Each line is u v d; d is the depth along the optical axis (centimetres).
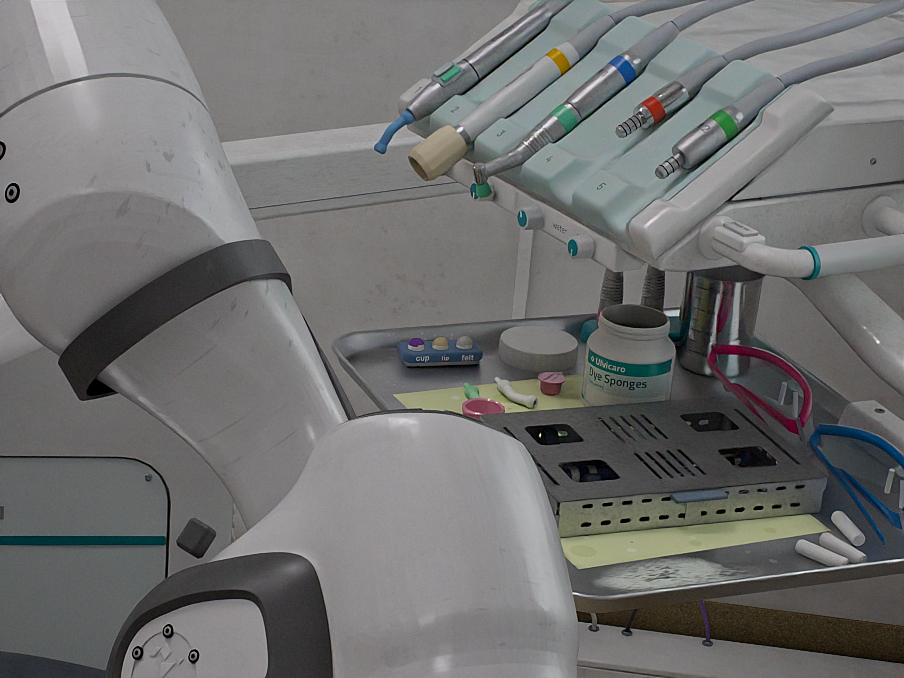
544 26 177.2
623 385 170.1
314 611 77.0
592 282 293.6
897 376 161.7
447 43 284.8
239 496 95.3
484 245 293.7
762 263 149.7
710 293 178.8
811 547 151.8
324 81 288.5
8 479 223.7
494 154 166.6
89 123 90.4
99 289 90.2
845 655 307.7
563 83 170.5
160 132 91.3
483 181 163.6
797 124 154.6
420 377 176.6
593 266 292.8
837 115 157.8
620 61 166.2
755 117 157.6
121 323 90.1
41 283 90.5
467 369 178.9
